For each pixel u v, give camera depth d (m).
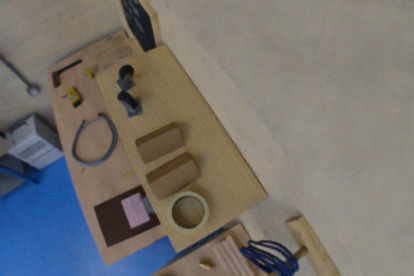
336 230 0.337
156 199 0.558
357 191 0.322
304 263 0.535
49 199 1.950
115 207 1.093
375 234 0.301
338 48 0.338
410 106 0.278
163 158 0.599
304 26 0.370
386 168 0.297
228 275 0.926
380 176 0.302
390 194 0.292
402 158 0.284
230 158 0.600
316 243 0.403
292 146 0.386
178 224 0.535
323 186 0.354
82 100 1.345
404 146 0.283
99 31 1.565
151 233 1.050
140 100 0.669
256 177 0.586
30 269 1.684
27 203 1.924
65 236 1.821
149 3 0.698
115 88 0.688
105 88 0.689
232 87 0.463
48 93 1.735
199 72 0.600
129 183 1.145
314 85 0.364
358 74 0.322
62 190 1.989
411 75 0.276
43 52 1.409
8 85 1.421
